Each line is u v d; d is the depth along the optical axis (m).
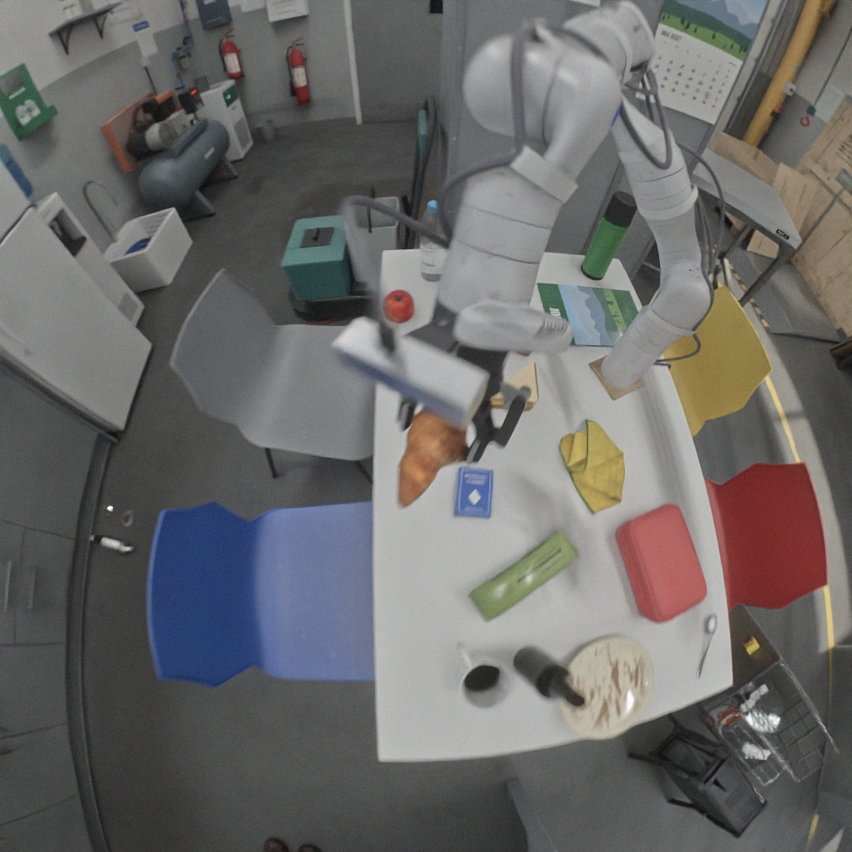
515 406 0.299
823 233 1.884
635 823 0.731
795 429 1.517
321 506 0.901
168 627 0.511
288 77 2.431
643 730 0.940
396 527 0.629
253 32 1.932
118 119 1.475
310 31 2.041
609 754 0.909
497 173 0.196
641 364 0.650
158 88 1.744
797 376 1.693
